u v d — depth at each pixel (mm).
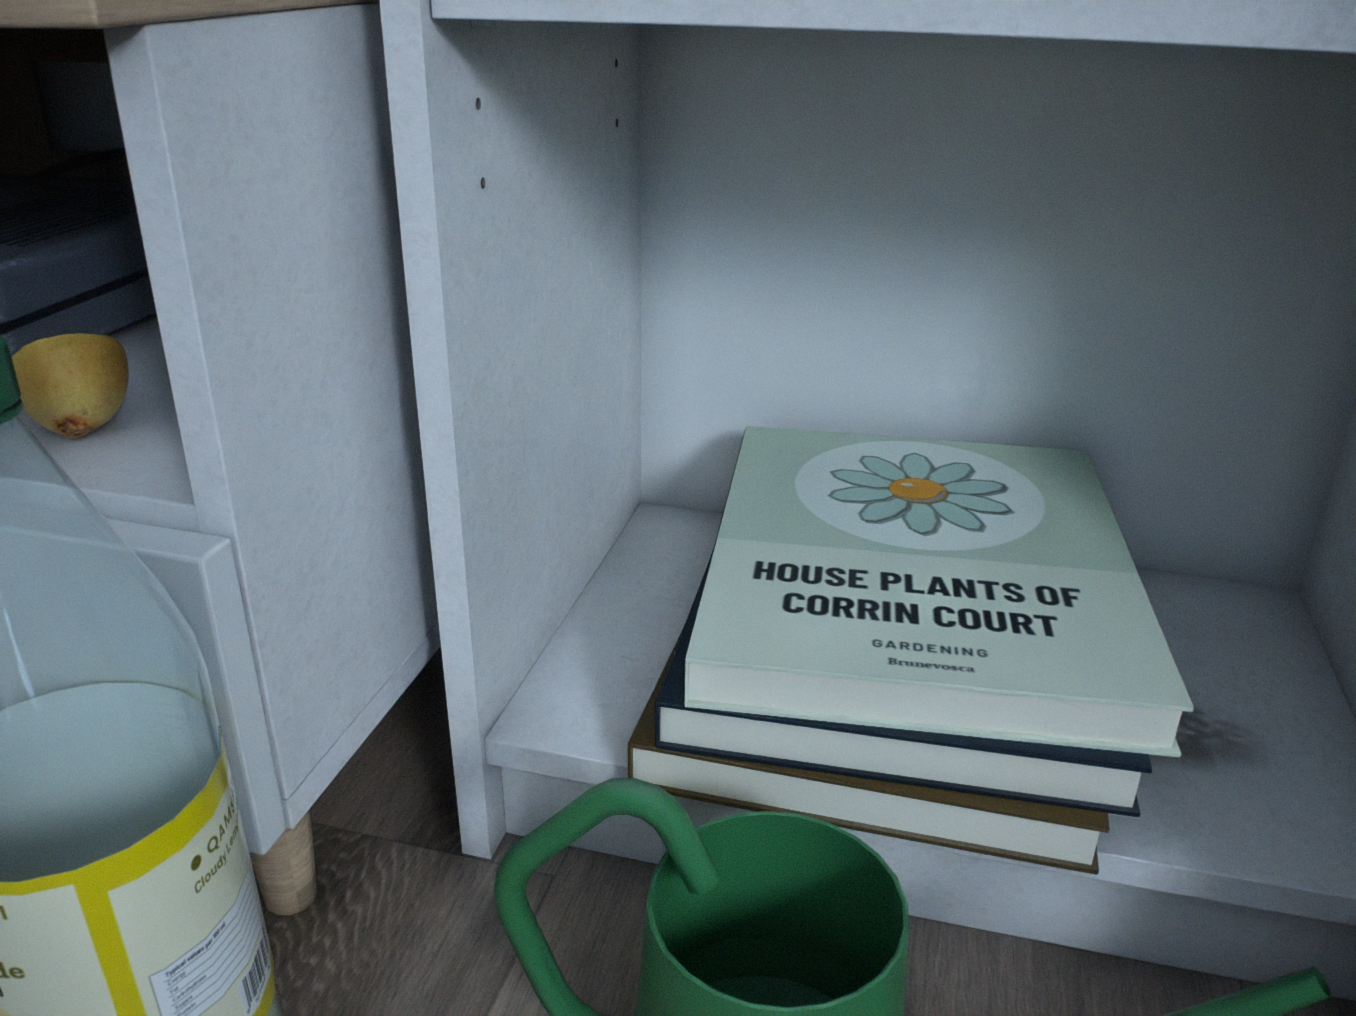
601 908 552
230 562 396
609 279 651
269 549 417
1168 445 671
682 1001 377
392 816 608
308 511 440
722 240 689
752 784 504
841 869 442
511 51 478
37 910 327
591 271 618
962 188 639
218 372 374
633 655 616
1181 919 508
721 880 456
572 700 579
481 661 534
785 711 485
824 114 641
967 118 622
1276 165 591
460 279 459
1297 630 645
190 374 370
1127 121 601
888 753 483
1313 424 644
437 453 479
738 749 499
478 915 547
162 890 349
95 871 330
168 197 343
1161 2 342
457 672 530
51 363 430
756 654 481
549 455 591
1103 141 608
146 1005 359
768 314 702
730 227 684
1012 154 624
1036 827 474
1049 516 601
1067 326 657
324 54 409
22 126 776
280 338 406
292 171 400
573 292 594
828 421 722
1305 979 355
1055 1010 500
